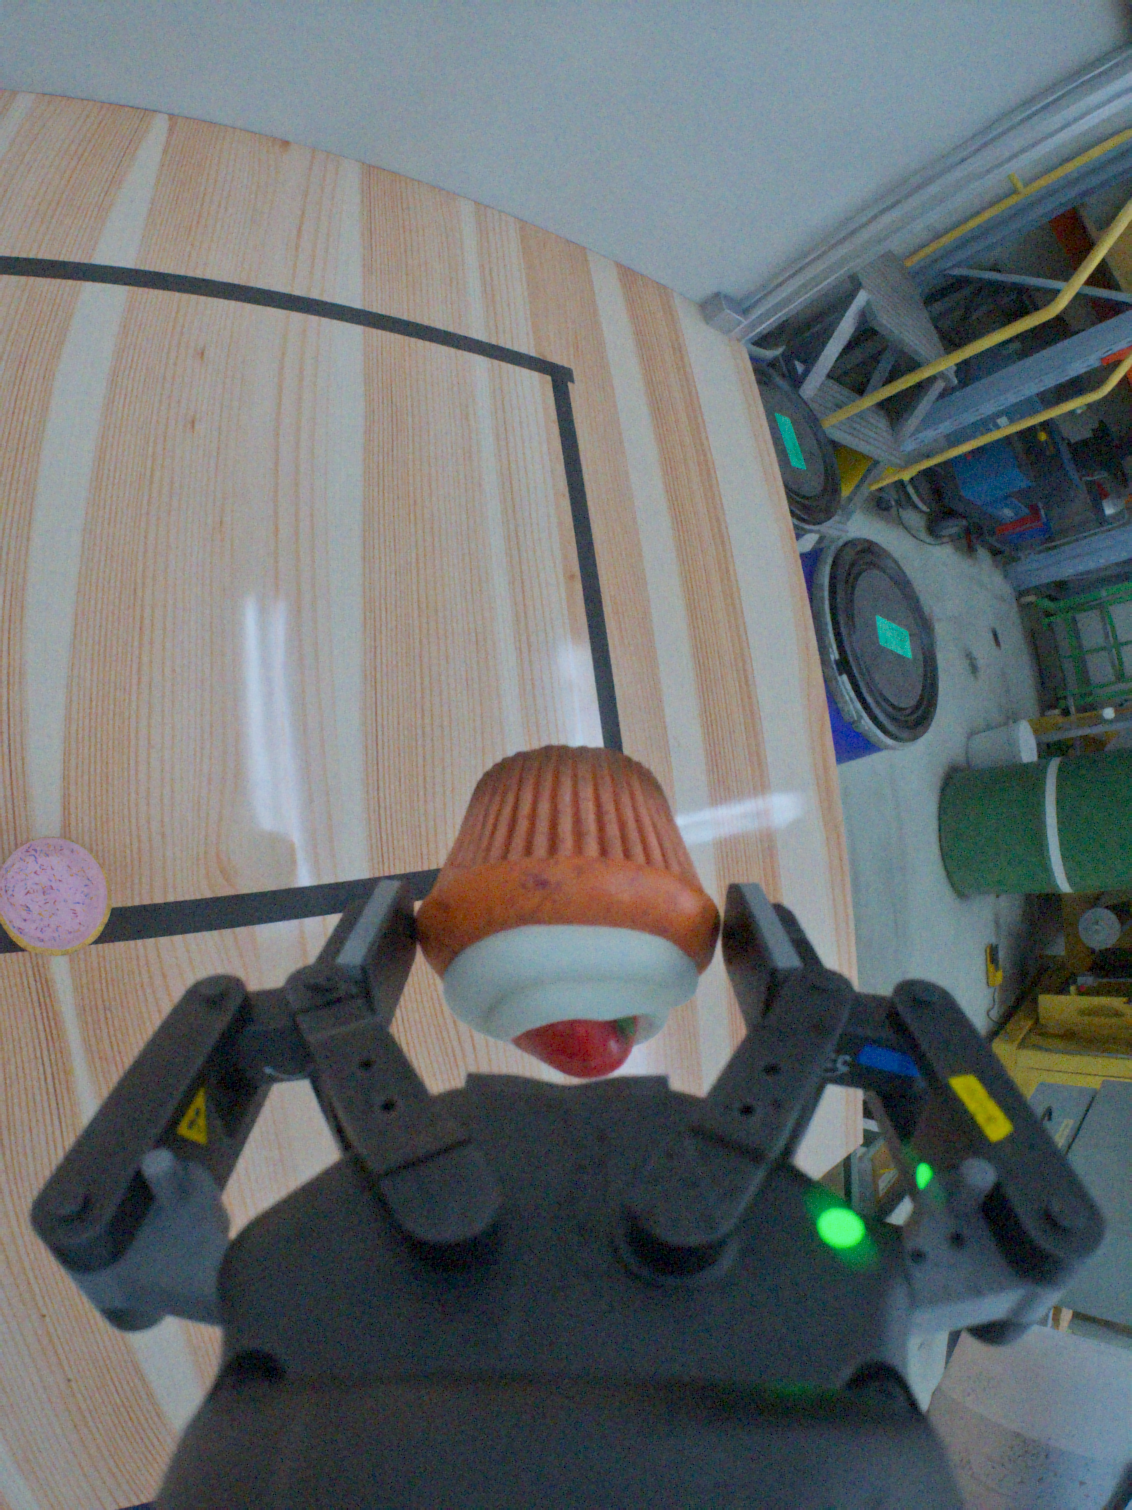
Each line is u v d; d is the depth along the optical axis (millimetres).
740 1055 85
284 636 391
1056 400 1710
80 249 329
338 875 388
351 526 427
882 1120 98
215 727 359
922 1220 66
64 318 323
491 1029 136
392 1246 61
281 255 420
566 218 581
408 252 489
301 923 370
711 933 141
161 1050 88
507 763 166
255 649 379
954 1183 66
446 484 476
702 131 469
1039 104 367
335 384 434
